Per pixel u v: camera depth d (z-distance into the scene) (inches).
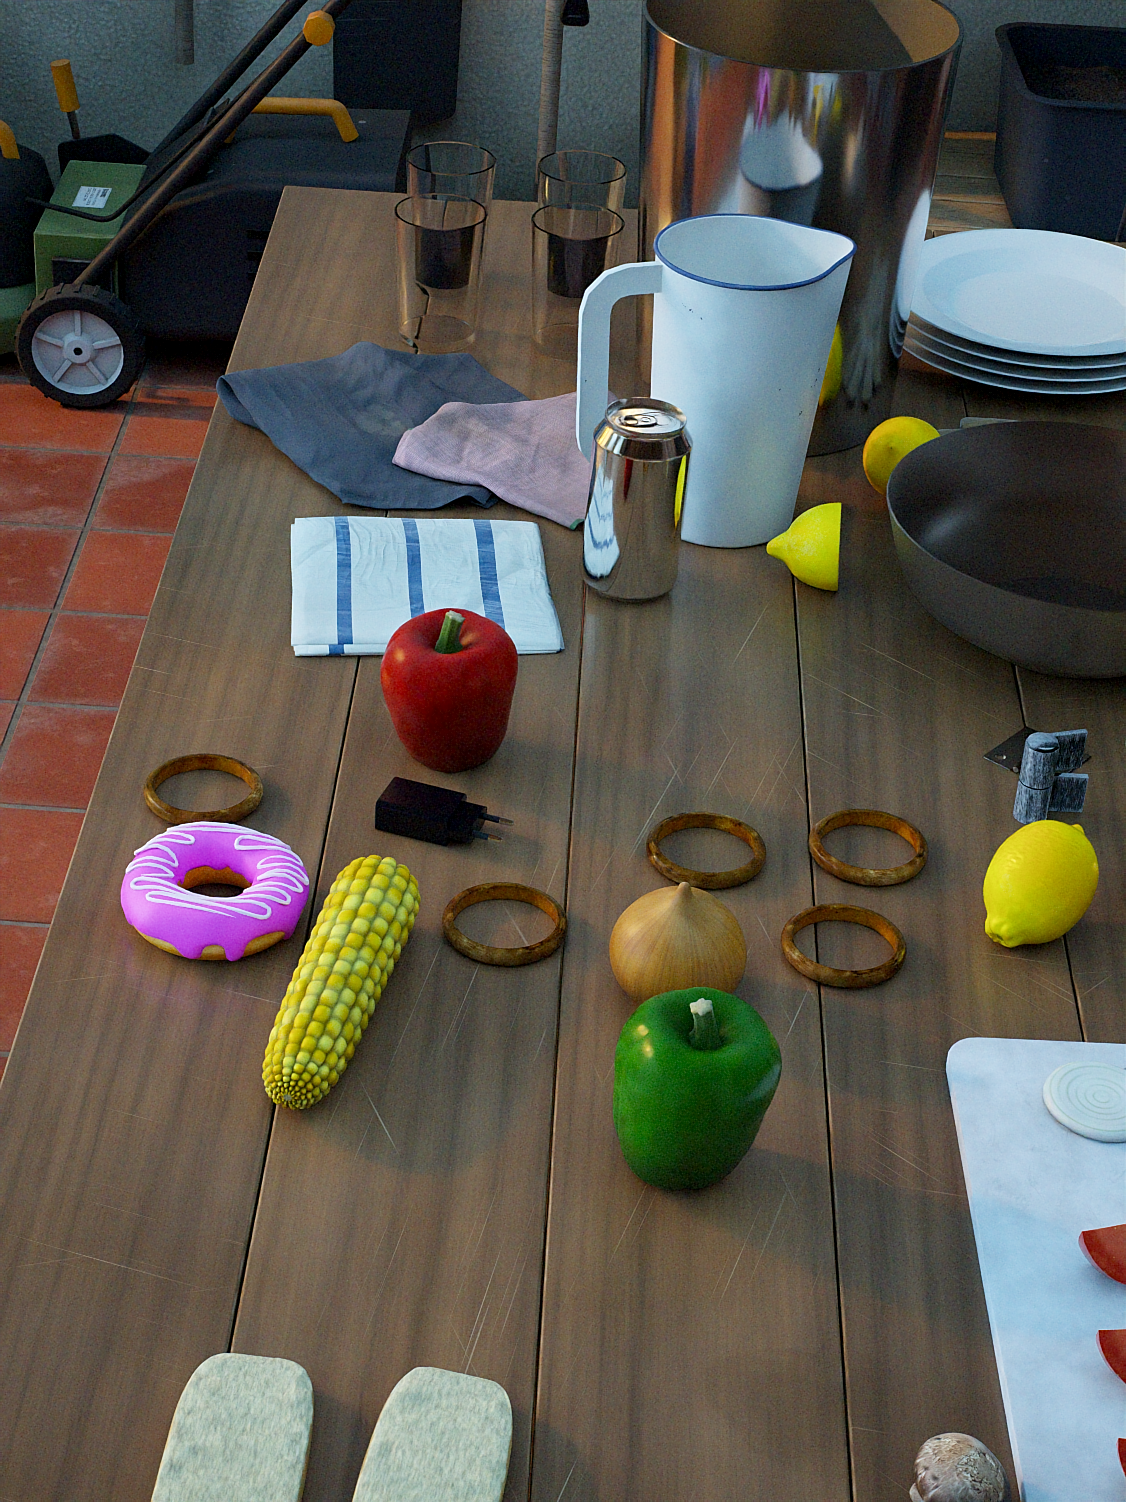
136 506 137.67
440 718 64.97
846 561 76.36
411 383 82.16
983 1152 55.67
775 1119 56.81
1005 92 153.32
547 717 68.93
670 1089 52.62
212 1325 51.12
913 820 66.08
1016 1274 52.81
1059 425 76.22
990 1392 50.83
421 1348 50.94
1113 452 76.20
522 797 65.95
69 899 61.62
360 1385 50.09
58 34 162.77
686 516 76.24
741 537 76.35
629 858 64.13
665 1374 50.74
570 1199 54.48
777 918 62.53
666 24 80.66
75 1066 56.94
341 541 74.63
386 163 144.50
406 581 73.64
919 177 77.85
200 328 147.34
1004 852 61.66
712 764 67.59
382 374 82.45
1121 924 63.08
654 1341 51.42
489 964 60.54
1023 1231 53.81
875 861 64.59
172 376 149.86
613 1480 48.58
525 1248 53.27
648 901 58.98
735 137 75.79
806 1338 51.70
